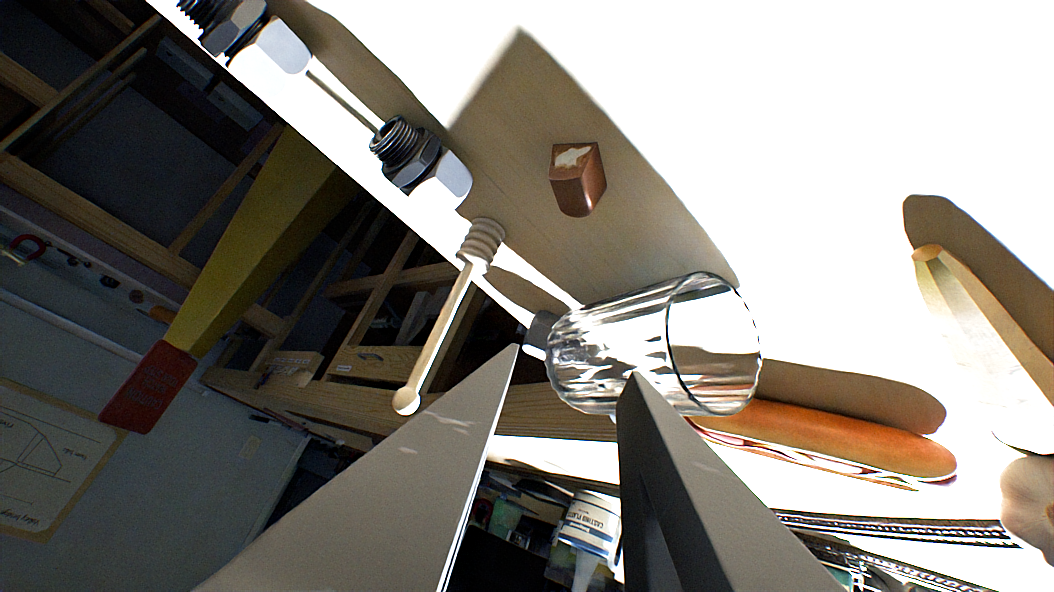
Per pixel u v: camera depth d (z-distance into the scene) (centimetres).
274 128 218.4
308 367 160.8
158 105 245.5
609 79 17.1
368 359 144.7
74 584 208.9
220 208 260.8
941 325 18.6
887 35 13.0
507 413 79.4
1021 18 11.7
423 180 21.5
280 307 277.3
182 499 237.7
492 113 20.5
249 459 259.0
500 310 163.8
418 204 22.3
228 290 159.4
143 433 153.1
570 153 20.0
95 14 203.2
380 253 297.9
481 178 24.4
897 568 54.2
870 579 60.3
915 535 42.1
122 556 220.5
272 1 19.8
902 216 17.4
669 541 6.9
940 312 18.1
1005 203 15.6
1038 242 16.3
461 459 6.3
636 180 20.7
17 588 197.3
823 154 16.5
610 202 22.4
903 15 12.5
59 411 210.1
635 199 21.7
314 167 178.5
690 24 14.6
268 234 167.6
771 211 19.4
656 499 7.5
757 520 6.5
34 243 178.5
